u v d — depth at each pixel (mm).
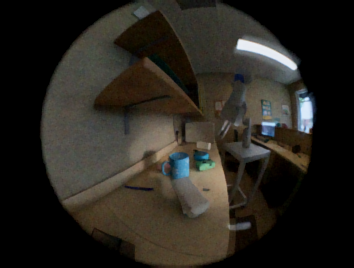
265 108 1746
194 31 758
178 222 143
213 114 2583
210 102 2564
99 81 198
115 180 262
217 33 686
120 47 219
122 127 346
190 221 144
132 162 395
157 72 129
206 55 1506
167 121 790
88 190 127
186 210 149
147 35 198
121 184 286
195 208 145
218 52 1286
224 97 2357
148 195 259
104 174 230
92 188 147
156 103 365
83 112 161
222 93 2360
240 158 543
